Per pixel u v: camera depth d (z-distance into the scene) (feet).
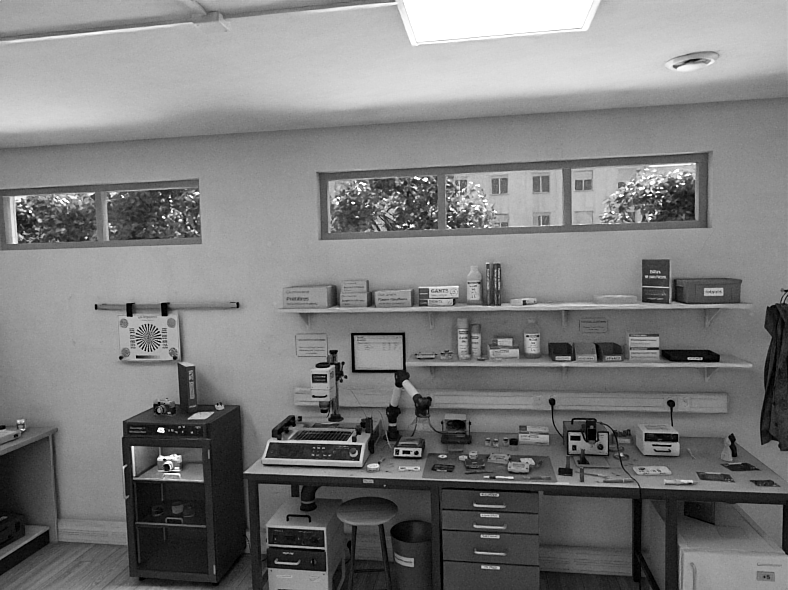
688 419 10.545
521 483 8.639
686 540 8.582
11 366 12.798
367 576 11.005
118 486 12.567
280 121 10.753
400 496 11.539
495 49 7.248
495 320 10.992
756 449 10.390
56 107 9.376
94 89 8.461
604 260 10.593
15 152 12.417
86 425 12.592
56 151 12.256
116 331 12.317
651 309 10.518
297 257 11.547
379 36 6.713
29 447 12.581
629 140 10.381
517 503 8.783
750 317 10.255
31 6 5.689
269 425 11.893
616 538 10.903
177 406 11.797
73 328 12.481
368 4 5.753
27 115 9.828
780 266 10.119
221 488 10.900
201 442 10.517
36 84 8.152
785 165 9.996
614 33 6.819
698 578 8.248
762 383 10.298
